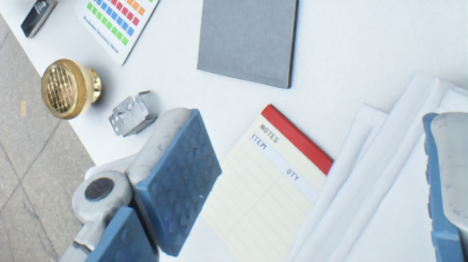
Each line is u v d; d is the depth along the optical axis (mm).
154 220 113
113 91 541
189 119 130
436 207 77
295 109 389
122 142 528
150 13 499
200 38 449
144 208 115
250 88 419
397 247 266
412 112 296
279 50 392
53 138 2082
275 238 389
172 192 116
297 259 312
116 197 109
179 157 121
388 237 270
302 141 376
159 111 491
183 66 472
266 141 398
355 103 356
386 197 278
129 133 492
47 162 2107
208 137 134
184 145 123
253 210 404
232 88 431
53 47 623
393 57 339
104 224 103
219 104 441
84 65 578
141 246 105
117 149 533
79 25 587
